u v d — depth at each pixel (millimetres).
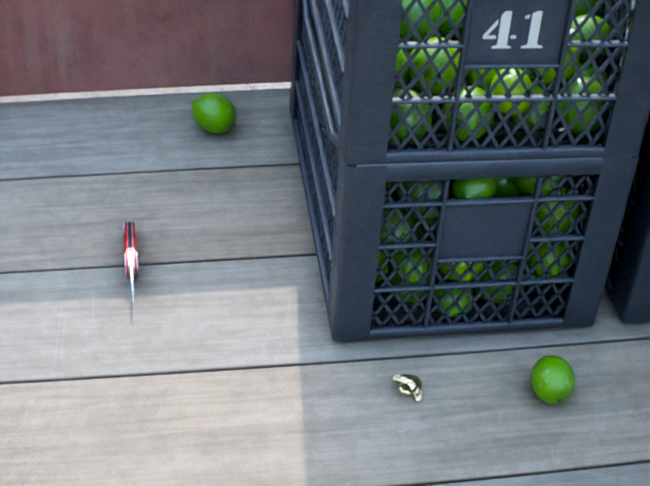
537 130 1511
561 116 1459
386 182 1581
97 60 2020
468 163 1481
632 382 1634
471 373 1634
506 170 1495
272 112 2047
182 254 1780
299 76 1944
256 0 1989
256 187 1900
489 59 1391
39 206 1843
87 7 1952
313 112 1760
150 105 2047
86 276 1736
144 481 1476
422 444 1541
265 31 2030
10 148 1945
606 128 1478
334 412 1573
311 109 1766
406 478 1500
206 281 1740
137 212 1843
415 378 1614
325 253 1738
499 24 1361
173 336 1658
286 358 1639
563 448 1545
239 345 1652
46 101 2044
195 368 1618
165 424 1544
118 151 1951
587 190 1543
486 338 1683
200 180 1906
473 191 1535
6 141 1958
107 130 1991
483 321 1676
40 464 1486
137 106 2043
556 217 1584
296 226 1837
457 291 1660
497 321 1677
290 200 1881
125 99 2057
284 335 1670
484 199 1529
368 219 1520
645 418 1587
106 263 1758
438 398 1599
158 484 1474
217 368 1621
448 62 1390
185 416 1556
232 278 1748
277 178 1919
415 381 1609
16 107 2028
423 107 1455
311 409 1575
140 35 2001
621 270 1696
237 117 2032
